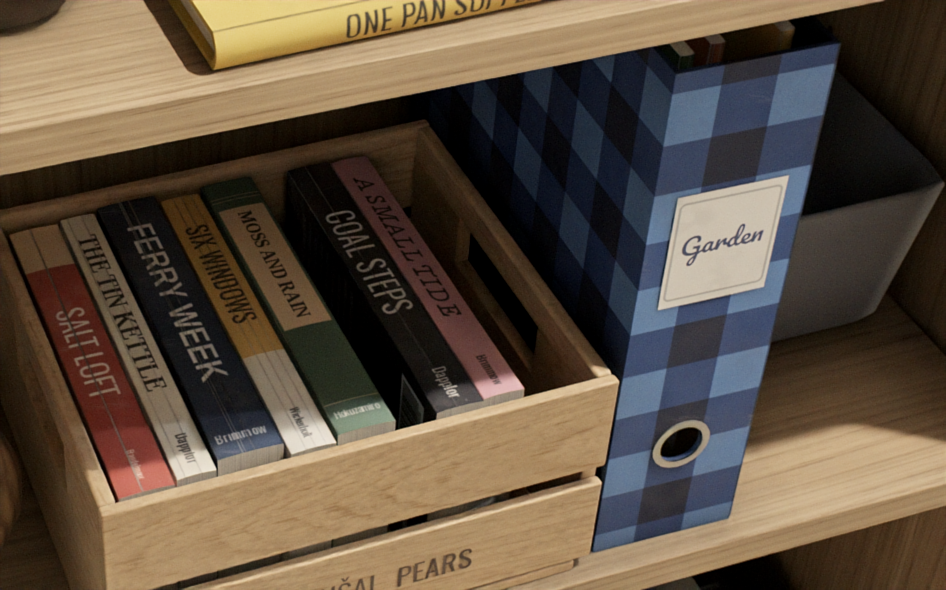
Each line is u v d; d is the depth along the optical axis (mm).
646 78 766
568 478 886
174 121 656
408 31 682
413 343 853
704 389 862
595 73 810
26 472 950
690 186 781
